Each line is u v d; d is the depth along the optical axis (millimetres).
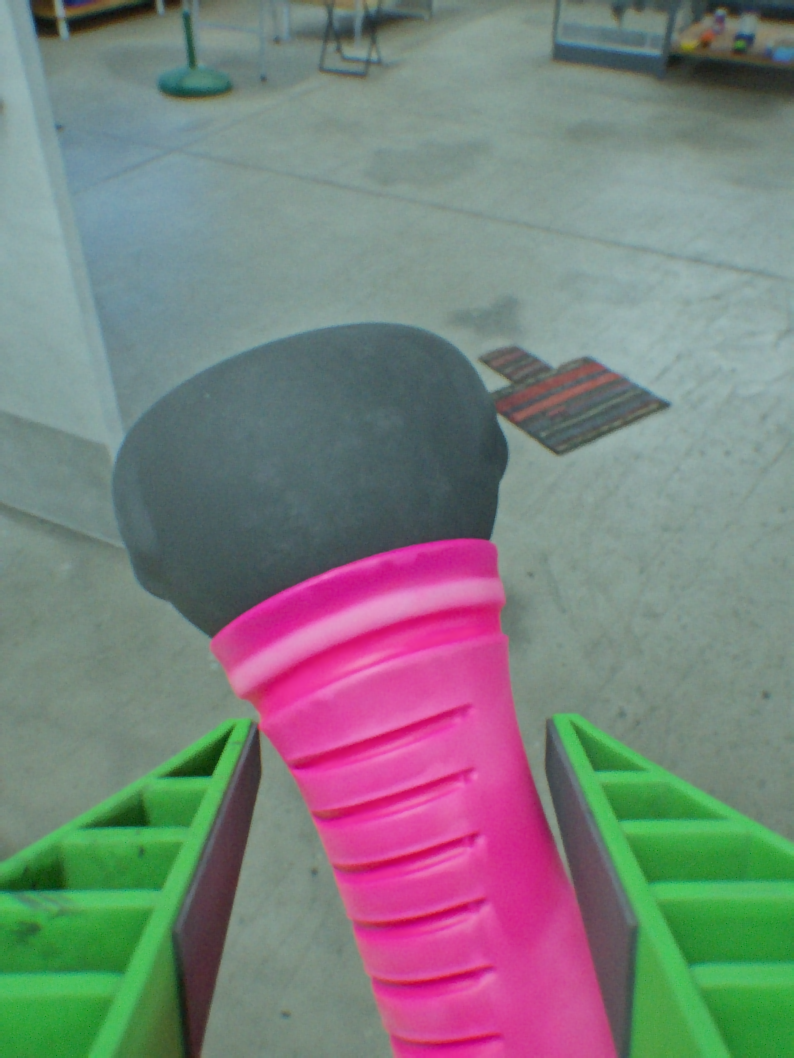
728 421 2459
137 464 126
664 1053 85
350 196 3699
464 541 123
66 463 1892
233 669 128
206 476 116
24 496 2039
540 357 2711
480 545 126
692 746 1632
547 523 2110
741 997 83
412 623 120
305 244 3319
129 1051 78
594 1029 123
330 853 130
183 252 3242
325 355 119
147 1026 84
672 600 1920
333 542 114
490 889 120
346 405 115
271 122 4439
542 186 3830
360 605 117
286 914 1379
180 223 3445
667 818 122
